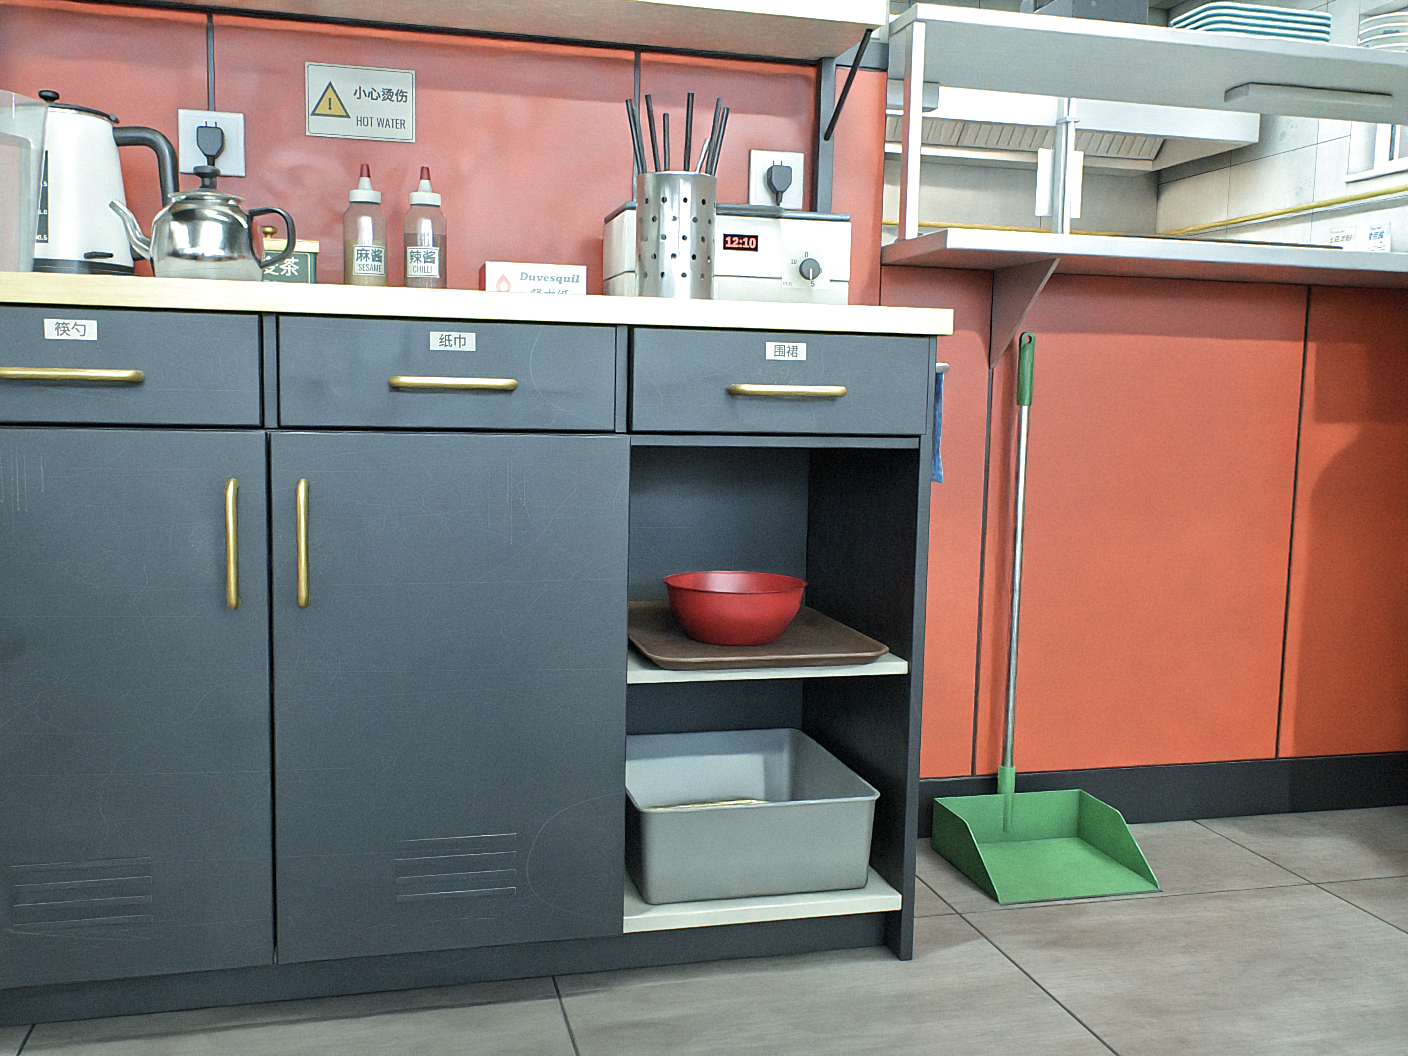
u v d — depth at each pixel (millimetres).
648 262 1563
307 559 1414
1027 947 1763
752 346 1550
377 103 1848
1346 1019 1577
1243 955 1753
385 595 1475
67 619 1395
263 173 1825
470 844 1531
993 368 2130
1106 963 1718
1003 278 2080
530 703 1531
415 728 1500
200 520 1418
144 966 1454
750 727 2068
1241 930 1837
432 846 1520
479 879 1538
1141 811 2290
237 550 1431
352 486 1454
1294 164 5907
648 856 1636
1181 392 2224
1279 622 2324
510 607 1512
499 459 1491
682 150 1967
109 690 1414
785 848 1677
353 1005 1558
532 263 1930
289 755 1468
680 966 1682
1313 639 2345
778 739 2027
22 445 1366
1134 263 1976
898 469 1704
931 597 2150
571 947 1647
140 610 1413
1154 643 2265
